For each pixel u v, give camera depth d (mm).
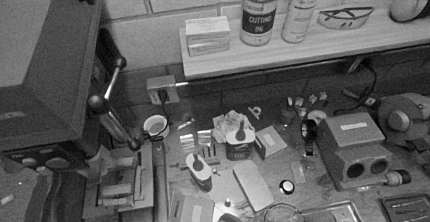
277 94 1111
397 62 1057
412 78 1139
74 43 390
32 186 981
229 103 1107
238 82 988
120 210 664
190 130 1036
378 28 676
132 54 776
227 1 675
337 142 813
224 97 1061
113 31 694
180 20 702
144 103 1002
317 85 1103
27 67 270
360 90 1114
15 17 323
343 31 676
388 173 856
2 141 337
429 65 1120
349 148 827
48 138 350
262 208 793
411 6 627
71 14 397
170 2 648
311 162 933
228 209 850
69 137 357
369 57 907
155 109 1048
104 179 715
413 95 804
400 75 1150
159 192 858
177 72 880
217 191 887
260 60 627
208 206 822
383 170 815
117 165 688
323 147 911
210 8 686
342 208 824
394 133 870
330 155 869
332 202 848
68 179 988
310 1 549
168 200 878
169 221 714
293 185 883
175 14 683
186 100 1032
